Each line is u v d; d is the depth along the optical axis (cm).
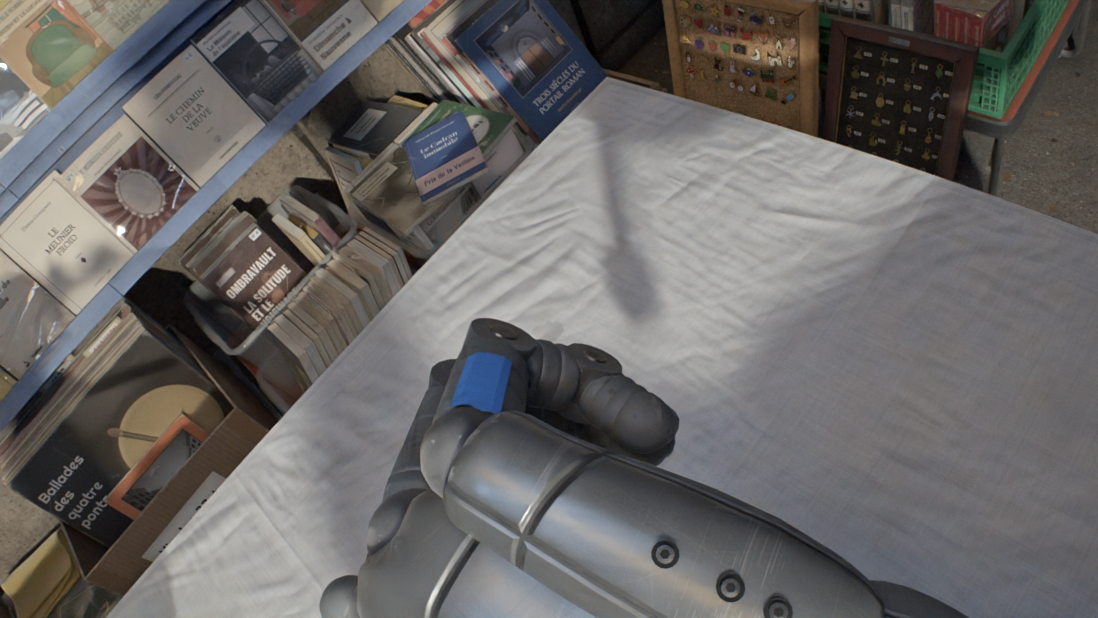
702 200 62.0
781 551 9.1
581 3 178.4
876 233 54.0
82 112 94.2
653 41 198.8
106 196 99.8
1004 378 44.3
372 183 123.4
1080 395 41.7
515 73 136.2
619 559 9.3
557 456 10.1
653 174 65.9
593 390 14.6
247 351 140.1
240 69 107.4
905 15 106.9
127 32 96.6
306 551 56.1
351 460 59.7
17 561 131.0
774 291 54.4
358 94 146.8
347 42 114.4
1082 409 41.2
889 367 47.7
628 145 69.3
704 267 58.0
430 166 118.6
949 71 104.5
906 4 105.2
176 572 59.5
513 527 9.8
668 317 56.5
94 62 95.6
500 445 10.2
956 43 101.5
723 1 118.0
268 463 62.8
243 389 125.4
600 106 74.2
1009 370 44.4
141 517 97.7
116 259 102.9
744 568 8.9
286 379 131.5
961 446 43.0
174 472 109.9
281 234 147.6
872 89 116.0
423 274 69.2
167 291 134.7
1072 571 36.6
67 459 99.6
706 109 68.4
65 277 99.4
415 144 123.9
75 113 93.6
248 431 105.5
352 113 147.7
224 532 60.1
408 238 121.4
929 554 40.3
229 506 61.6
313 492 59.2
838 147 60.0
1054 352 43.8
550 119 140.2
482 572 10.2
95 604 115.0
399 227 114.0
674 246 60.3
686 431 50.6
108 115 99.7
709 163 64.2
